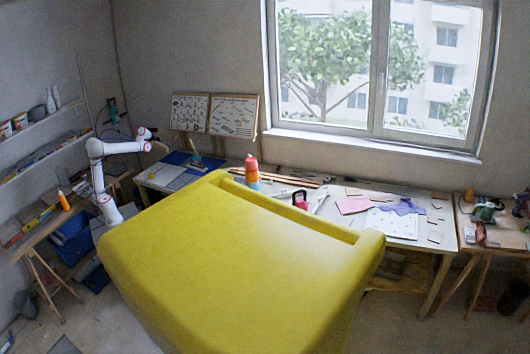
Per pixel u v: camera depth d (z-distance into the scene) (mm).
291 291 692
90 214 2162
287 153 2292
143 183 2150
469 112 1747
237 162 2426
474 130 1763
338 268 763
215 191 1113
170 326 577
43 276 1571
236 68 2105
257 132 2251
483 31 1463
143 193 2278
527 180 1687
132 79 2542
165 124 2634
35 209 1640
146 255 774
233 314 619
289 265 775
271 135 2213
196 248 822
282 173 2256
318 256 807
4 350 1004
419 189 2010
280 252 822
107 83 2443
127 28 2285
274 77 2130
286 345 548
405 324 1798
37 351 1194
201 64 2192
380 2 1621
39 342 1276
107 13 2209
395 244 1553
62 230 1935
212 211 995
